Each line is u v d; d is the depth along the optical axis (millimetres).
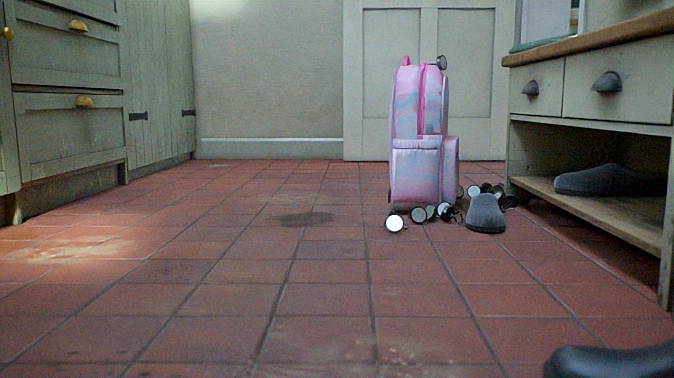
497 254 1223
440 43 2989
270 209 1739
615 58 1053
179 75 2931
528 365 713
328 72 3193
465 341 782
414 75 1622
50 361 727
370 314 883
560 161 1780
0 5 1422
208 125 3251
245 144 3249
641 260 1180
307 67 3190
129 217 1621
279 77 3201
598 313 882
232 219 1590
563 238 1359
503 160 3147
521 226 1497
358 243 1316
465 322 848
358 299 945
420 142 1593
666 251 886
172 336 799
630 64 996
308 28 3156
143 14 2432
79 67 1840
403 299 944
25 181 1525
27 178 1534
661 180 1390
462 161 3108
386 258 1191
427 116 1598
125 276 1080
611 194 1397
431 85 1599
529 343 774
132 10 2312
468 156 3074
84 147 1872
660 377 564
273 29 3160
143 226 1510
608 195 1397
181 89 2964
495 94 3023
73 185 1883
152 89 2537
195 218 1606
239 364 717
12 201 1515
